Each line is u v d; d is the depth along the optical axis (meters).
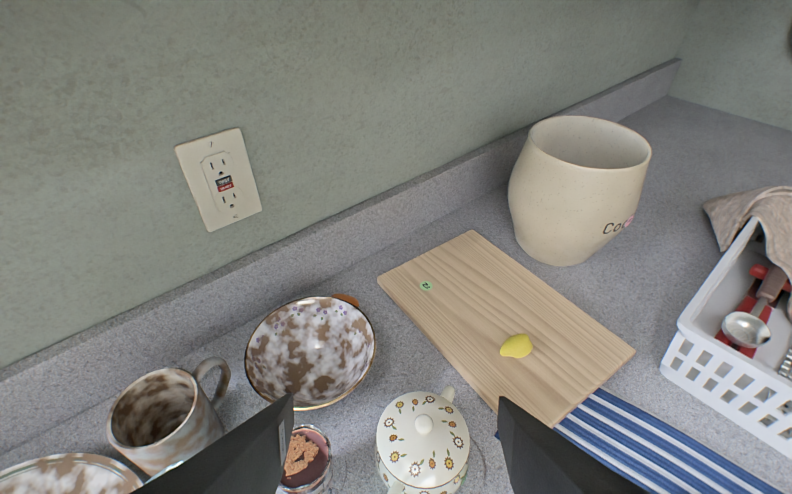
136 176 0.395
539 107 0.797
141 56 0.347
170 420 0.454
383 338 0.545
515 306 0.560
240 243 0.515
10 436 0.431
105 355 0.452
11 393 0.408
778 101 0.976
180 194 0.432
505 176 0.812
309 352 0.522
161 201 0.423
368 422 0.459
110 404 0.480
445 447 0.357
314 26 0.429
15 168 0.333
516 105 0.743
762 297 0.526
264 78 0.424
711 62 1.045
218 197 0.454
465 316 0.549
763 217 0.566
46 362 0.414
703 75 1.070
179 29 0.354
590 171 0.501
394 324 0.562
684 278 0.619
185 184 0.430
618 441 0.437
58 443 0.447
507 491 0.405
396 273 0.614
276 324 0.506
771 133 0.969
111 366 0.465
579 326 0.532
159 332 0.482
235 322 0.552
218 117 0.415
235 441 0.089
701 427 0.449
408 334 0.549
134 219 0.415
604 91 0.926
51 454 0.438
